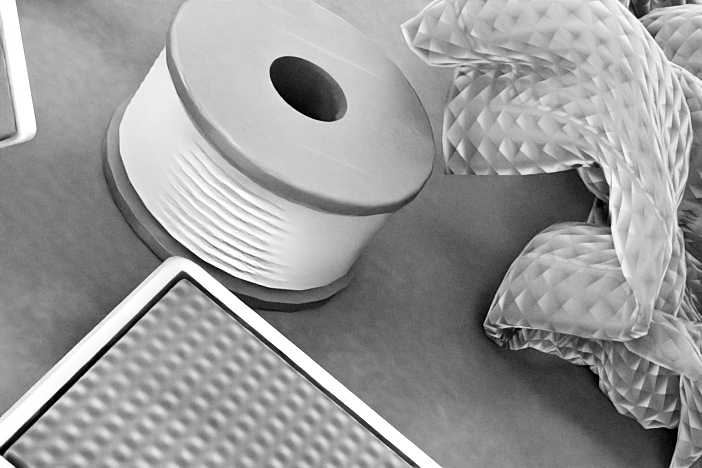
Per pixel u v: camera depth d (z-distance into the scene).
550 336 0.367
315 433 0.319
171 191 0.340
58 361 0.316
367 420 0.328
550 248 0.362
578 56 0.352
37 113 0.354
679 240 0.389
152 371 0.309
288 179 0.328
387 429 0.328
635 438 0.382
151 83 0.347
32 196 0.339
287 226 0.337
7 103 0.298
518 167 0.362
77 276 0.331
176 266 0.327
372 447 0.324
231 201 0.336
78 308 0.326
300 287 0.351
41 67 0.363
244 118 0.333
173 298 0.323
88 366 0.310
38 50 0.366
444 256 0.389
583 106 0.352
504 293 0.365
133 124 0.350
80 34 0.376
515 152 0.362
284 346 0.328
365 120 0.351
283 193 0.330
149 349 0.312
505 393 0.370
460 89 0.375
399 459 0.325
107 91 0.369
